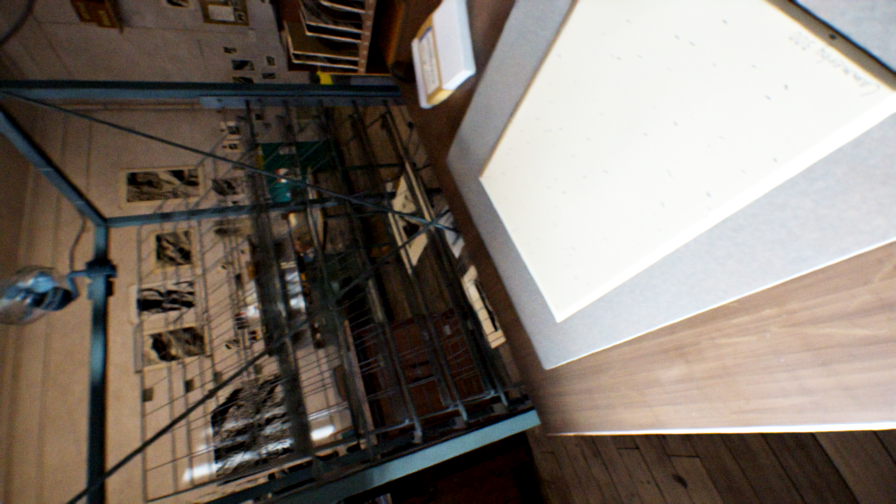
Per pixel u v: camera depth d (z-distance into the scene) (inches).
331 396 189.49
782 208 10.50
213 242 211.23
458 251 53.31
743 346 12.27
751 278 11.50
